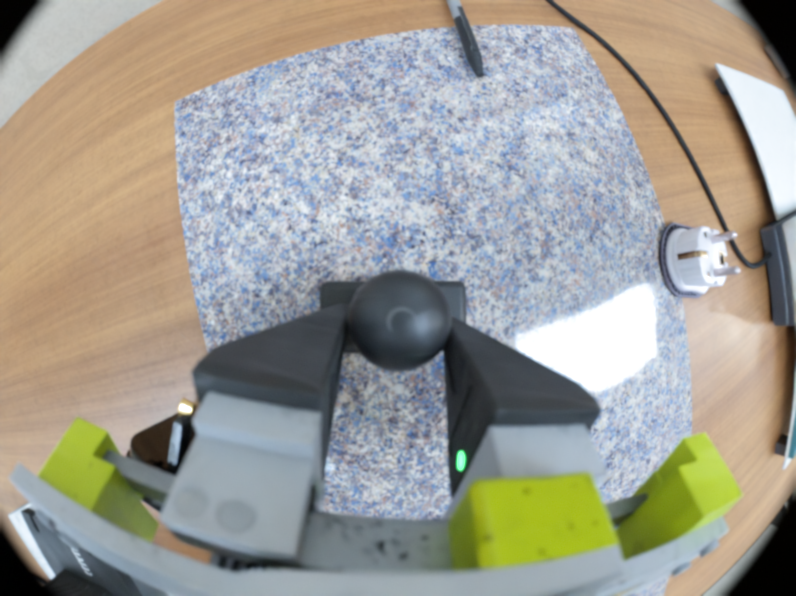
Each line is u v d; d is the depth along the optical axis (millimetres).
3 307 145
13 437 139
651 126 162
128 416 146
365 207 153
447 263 153
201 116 153
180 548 142
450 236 153
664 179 160
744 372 157
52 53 134
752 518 151
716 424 154
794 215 142
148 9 158
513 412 61
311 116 154
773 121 152
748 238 162
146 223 151
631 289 155
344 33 159
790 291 133
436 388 150
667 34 169
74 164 151
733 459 153
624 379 152
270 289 150
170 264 151
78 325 147
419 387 150
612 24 166
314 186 153
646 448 151
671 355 154
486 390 68
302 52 158
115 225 151
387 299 88
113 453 56
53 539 114
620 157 158
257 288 150
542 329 152
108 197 151
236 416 56
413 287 89
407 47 158
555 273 154
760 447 155
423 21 160
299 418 58
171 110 154
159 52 156
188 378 148
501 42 160
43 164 151
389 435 148
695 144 163
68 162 151
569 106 159
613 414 151
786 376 158
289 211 152
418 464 148
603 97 160
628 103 162
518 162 156
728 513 151
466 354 87
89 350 147
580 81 160
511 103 157
